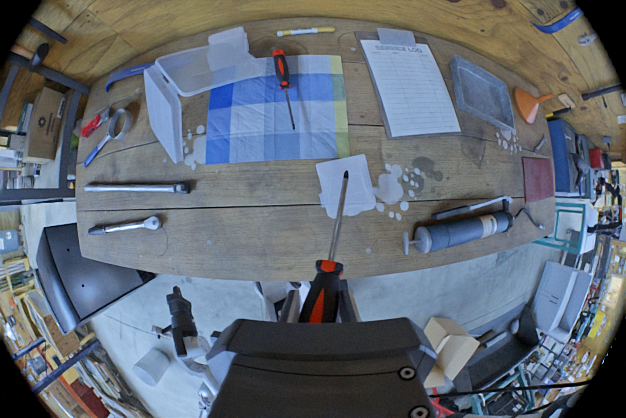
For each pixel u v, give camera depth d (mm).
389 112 409
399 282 1375
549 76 293
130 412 1090
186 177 413
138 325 1362
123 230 415
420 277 1378
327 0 338
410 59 404
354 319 109
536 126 423
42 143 255
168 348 1375
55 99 264
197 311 1360
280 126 411
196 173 413
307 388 55
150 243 418
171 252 419
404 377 54
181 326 494
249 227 420
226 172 414
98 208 410
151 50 393
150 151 408
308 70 406
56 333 662
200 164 412
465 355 1024
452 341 1240
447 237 369
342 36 405
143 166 409
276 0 332
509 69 412
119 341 1370
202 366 477
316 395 52
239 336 81
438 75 407
